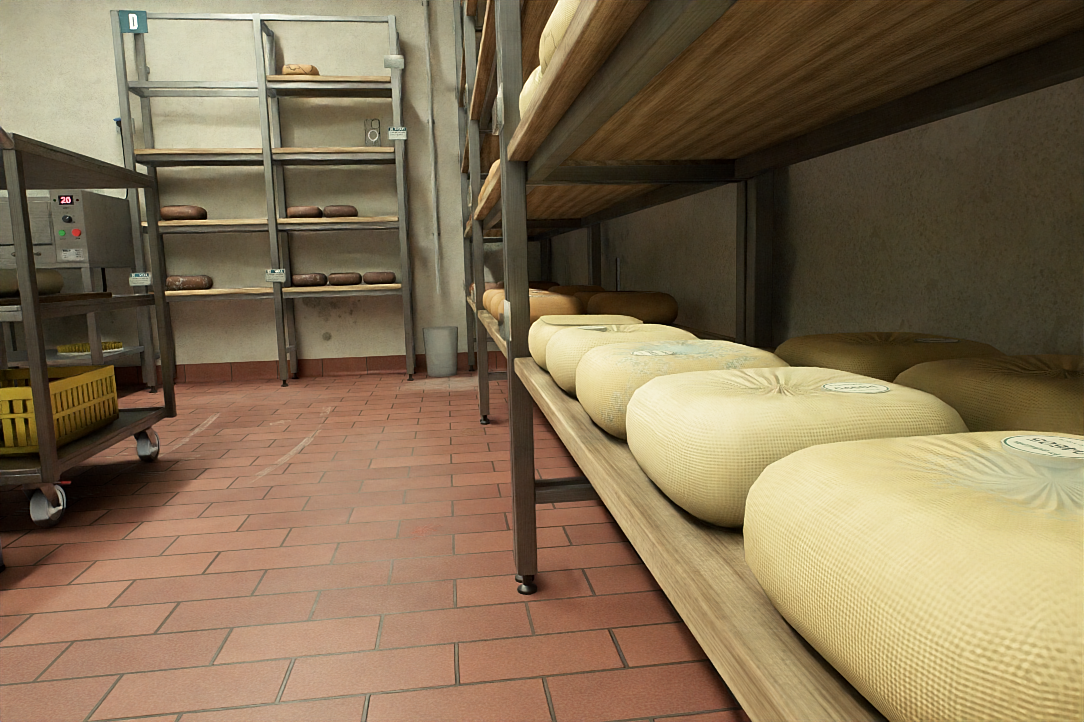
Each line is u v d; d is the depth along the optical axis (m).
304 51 3.764
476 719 0.915
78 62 3.632
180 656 1.087
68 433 1.838
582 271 3.146
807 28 0.529
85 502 1.850
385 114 3.856
